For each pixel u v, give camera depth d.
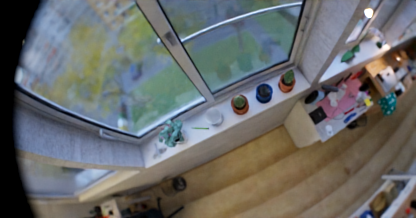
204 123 0.942
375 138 1.823
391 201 1.291
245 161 1.813
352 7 0.391
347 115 1.156
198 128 0.923
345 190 1.623
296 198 1.640
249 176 1.752
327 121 1.145
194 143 0.901
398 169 1.620
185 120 0.952
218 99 0.959
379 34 0.666
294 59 0.990
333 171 1.721
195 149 1.080
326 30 0.601
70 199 0.555
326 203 1.589
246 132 1.408
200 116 0.958
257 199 1.657
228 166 1.797
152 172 1.087
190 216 1.580
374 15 0.755
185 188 1.705
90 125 0.436
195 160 1.479
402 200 0.874
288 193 1.667
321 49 0.715
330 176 1.703
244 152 1.849
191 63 0.559
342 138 1.856
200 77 0.678
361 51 1.129
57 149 0.220
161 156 0.875
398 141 1.772
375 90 1.533
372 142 1.807
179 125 0.781
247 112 0.957
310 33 0.724
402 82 1.302
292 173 1.745
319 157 1.792
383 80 1.225
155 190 1.682
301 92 1.080
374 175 1.645
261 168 1.780
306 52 0.860
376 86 1.399
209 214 1.596
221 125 0.935
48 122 0.193
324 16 0.557
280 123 1.871
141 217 0.944
